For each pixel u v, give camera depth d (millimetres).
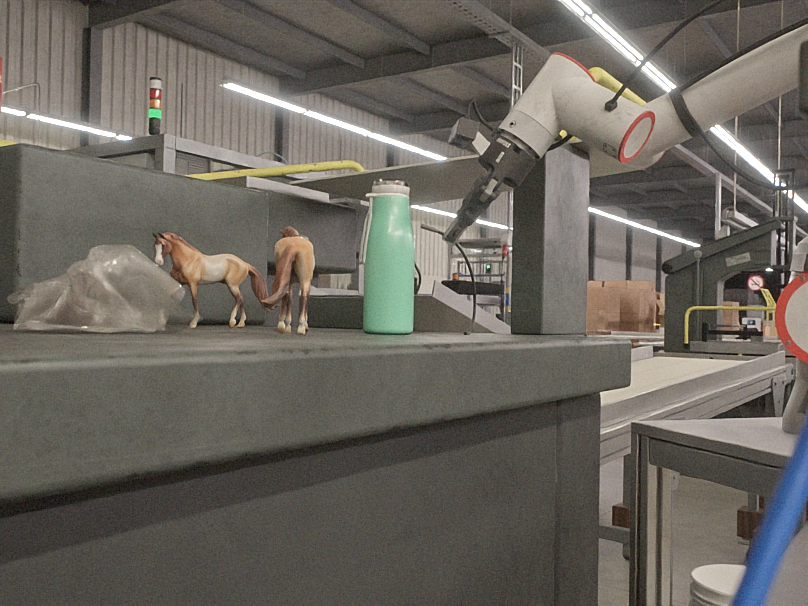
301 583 668
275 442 583
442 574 858
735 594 220
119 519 520
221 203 1647
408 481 802
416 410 740
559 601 1124
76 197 1373
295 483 661
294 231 1116
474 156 1540
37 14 13713
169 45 16008
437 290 1537
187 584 567
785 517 221
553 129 1153
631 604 1117
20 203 1295
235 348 562
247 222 1709
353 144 21014
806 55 428
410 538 806
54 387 438
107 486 513
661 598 1096
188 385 515
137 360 484
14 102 13405
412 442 807
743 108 1122
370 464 748
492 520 953
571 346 1051
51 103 13913
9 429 417
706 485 5321
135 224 1473
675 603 3071
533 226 1322
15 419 420
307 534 674
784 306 913
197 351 529
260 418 570
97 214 1407
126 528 524
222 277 1335
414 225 23480
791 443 954
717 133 12009
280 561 647
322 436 628
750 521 3544
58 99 14062
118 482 520
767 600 534
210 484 584
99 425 461
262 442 572
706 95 1123
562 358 1026
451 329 1778
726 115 1131
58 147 14065
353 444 726
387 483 771
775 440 975
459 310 1608
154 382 493
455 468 880
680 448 1032
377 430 692
